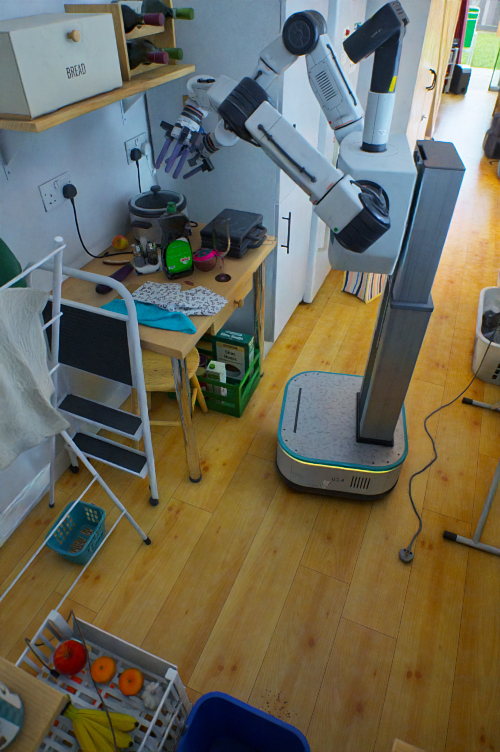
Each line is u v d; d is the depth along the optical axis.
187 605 1.579
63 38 1.103
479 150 5.075
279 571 1.665
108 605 1.579
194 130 1.361
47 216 1.536
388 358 1.480
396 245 1.189
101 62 1.240
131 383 1.521
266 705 1.362
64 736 1.006
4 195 1.359
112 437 2.122
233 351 2.205
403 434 1.787
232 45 1.560
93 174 1.681
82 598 1.596
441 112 6.265
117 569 1.672
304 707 1.357
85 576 1.653
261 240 1.812
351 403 1.908
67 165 1.554
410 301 1.345
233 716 1.143
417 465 1.997
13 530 1.777
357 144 1.208
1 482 1.667
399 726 1.317
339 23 1.890
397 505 1.857
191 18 1.437
